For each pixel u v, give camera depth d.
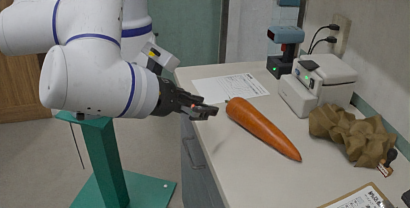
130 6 0.843
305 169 0.614
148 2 1.840
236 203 0.536
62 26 0.432
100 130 1.077
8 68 1.736
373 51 0.731
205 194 0.830
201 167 0.782
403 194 0.512
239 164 0.627
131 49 0.903
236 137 0.705
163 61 0.482
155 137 1.933
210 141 0.690
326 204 0.524
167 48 2.062
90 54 0.416
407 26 0.586
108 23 0.445
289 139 0.702
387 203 0.499
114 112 0.459
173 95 0.534
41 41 0.440
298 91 0.766
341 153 0.657
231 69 1.013
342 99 0.778
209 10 1.986
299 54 1.135
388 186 0.555
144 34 0.905
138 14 0.871
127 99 0.455
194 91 0.880
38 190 1.452
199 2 1.934
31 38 0.432
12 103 1.885
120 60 0.466
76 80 0.388
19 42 0.431
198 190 0.931
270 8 2.095
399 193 0.533
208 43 2.127
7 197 1.363
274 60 0.976
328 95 0.751
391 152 0.558
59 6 0.432
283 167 0.620
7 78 1.771
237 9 1.949
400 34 0.616
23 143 1.778
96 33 0.428
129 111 0.474
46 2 0.438
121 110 0.462
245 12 2.064
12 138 1.809
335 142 0.693
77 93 0.395
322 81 0.720
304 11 1.034
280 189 0.566
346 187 0.563
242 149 0.669
